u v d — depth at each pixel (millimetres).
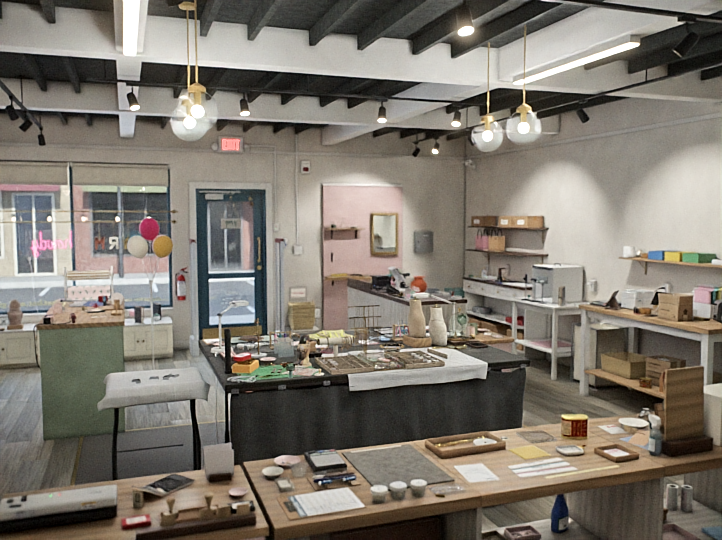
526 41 4644
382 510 1996
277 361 4057
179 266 8937
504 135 9181
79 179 8500
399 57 4739
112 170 8622
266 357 4093
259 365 3924
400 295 7044
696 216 6138
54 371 5344
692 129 6154
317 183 9490
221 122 8572
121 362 5509
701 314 5815
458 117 5721
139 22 3519
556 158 8095
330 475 2201
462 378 3952
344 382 3710
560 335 8116
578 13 4111
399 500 2066
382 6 3997
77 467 4777
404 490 2142
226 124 8370
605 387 7003
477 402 4020
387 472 2277
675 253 6085
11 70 5737
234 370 3759
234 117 6753
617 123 7083
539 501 4203
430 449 2499
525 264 8785
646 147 6700
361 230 9715
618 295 7140
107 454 5042
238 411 3532
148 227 7269
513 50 4800
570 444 2573
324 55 4557
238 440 3539
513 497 2146
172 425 5740
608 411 6142
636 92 5444
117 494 2113
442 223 10190
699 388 2515
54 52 4077
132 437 5429
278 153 9266
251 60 4396
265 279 9340
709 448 2499
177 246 8910
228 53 4344
